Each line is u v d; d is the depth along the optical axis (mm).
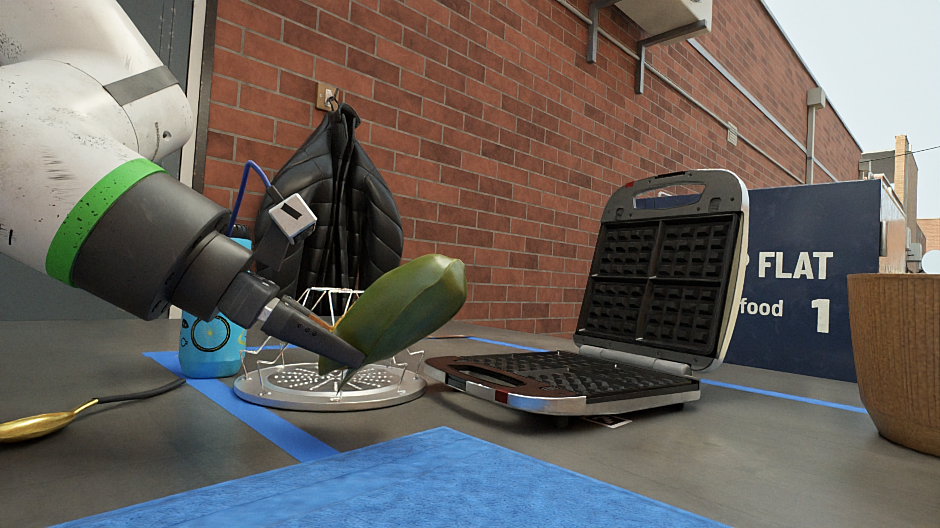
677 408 559
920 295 430
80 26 377
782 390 701
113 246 310
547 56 2611
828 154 7836
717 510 303
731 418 528
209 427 403
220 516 254
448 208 2129
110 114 366
